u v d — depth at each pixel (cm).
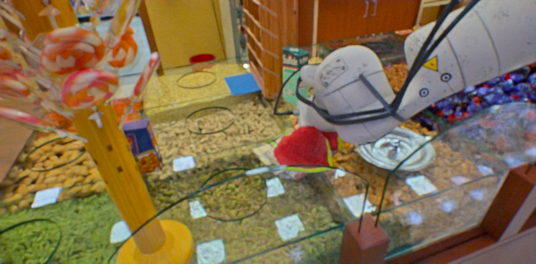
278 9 84.8
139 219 43.9
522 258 87.0
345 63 28.7
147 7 294.3
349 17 274.6
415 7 292.9
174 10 303.9
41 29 27.6
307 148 66.9
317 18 264.5
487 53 23.8
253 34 104.2
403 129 80.3
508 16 22.8
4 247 60.3
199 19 316.5
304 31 283.7
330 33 276.9
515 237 74.6
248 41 114.5
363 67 28.6
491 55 23.8
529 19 22.2
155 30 307.9
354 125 29.2
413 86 26.9
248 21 110.3
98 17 30.0
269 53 91.4
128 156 39.2
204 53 337.7
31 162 82.1
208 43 333.2
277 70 95.2
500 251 76.6
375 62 29.3
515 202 65.8
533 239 80.6
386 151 74.1
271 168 37.4
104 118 34.6
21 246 61.0
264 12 84.2
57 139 85.6
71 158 84.5
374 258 54.2
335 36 280.3
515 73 70.5
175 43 321.4
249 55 117.7
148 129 64.5
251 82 110.3
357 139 30.1
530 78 67.8
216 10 317.4
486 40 23.5
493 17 23.3
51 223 65.3
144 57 410.9
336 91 29.5
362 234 53.0
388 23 292.3
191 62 311.0
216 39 333.8
